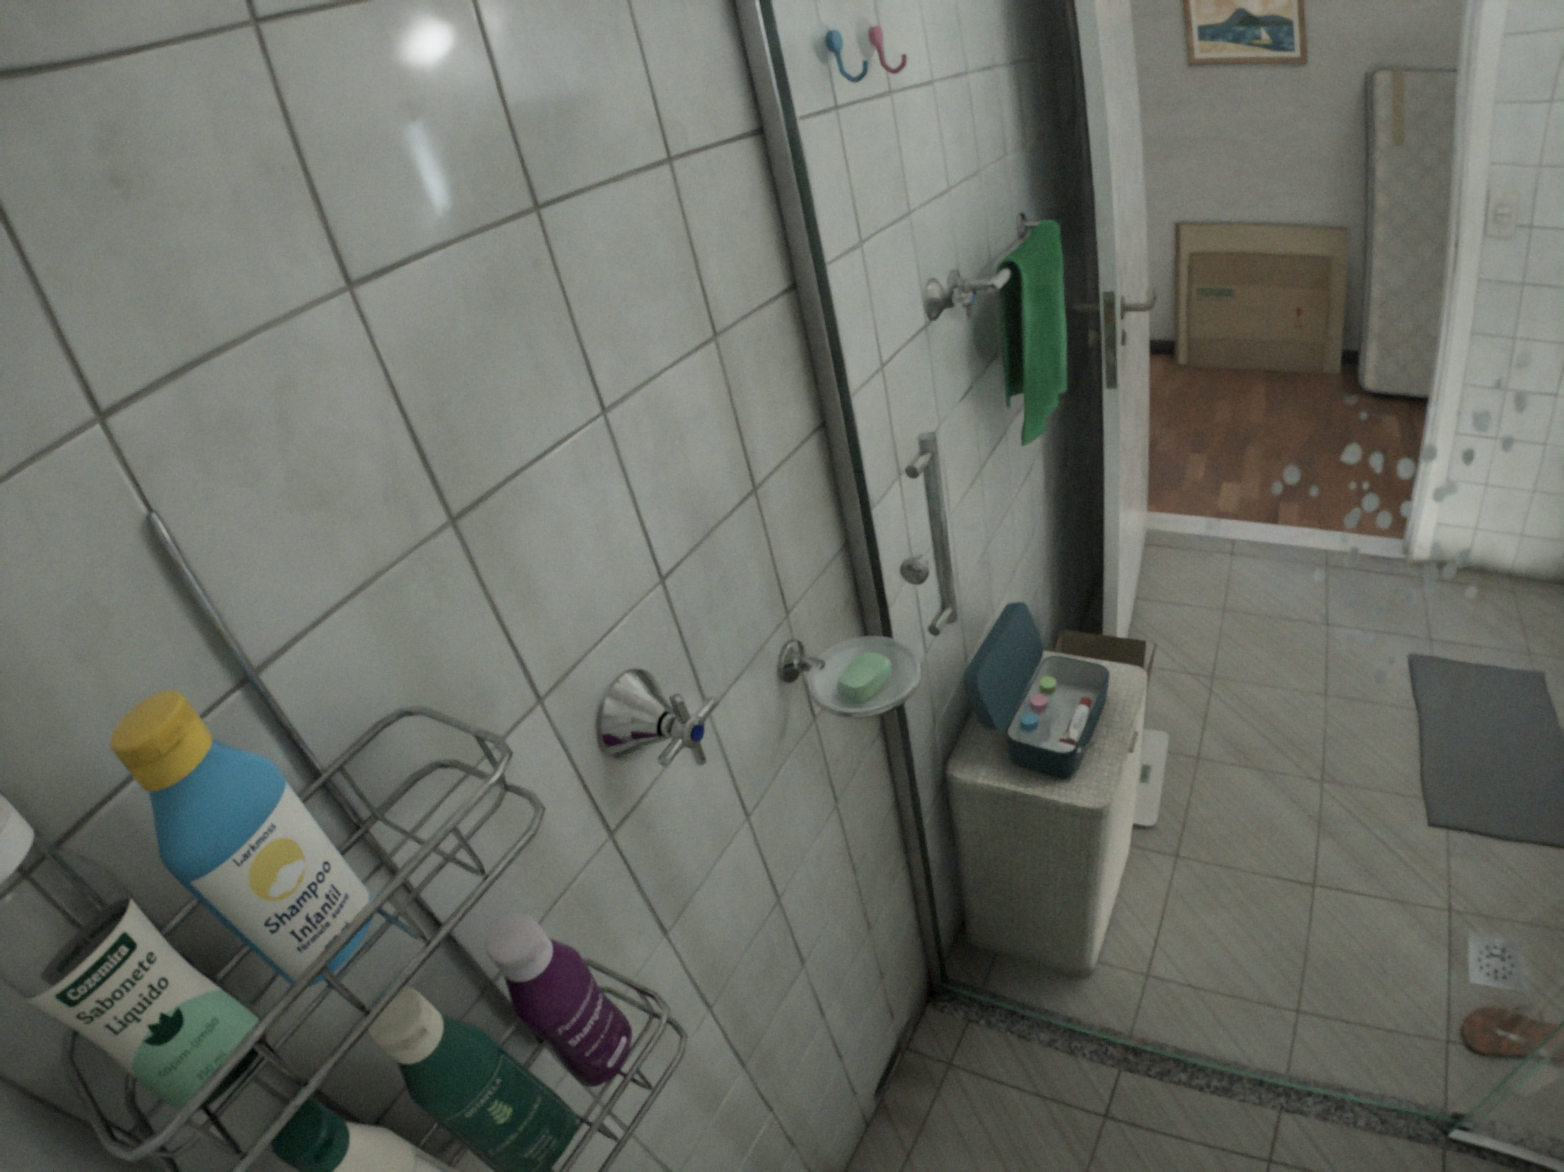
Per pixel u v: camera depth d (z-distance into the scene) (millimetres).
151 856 344
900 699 786
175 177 313
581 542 591
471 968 534
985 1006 1486
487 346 495
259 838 322
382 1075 475
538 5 474
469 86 445
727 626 768
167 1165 276
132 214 300
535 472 545
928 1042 1459
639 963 711
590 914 646
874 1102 1353
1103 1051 1353
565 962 513
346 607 435
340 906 363
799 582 874
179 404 338
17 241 260
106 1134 248
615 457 610
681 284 647
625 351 603
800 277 782
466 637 512
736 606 777
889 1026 1351
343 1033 448
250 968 393
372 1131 397
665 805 718
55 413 287
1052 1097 1314
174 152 309
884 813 1176
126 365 312
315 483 409
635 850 688
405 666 474
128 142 289
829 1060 1136
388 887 345
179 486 344
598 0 517
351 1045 328
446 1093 428
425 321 453
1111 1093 1292
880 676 818
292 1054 416
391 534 455
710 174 657
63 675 303
